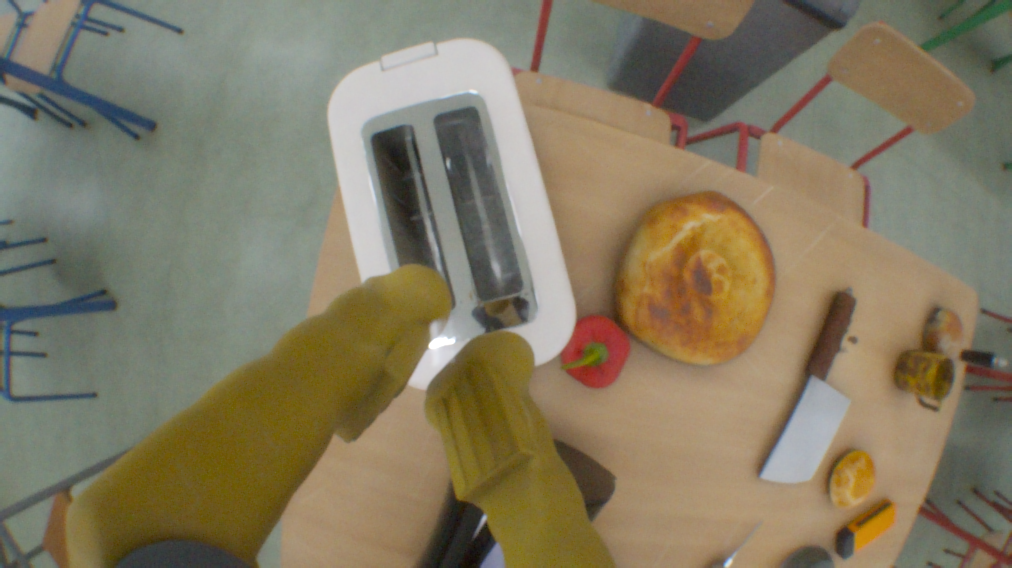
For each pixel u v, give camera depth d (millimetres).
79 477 762
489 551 367
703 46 772
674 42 798
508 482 87
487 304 311
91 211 1127
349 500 520
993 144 1141
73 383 1152
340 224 506
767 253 466
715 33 535
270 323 1150
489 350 106
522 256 310
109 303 1106
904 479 530
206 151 1126
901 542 537
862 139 1140
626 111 759
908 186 1147
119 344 1148
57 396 936
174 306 1145
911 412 525
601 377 451
